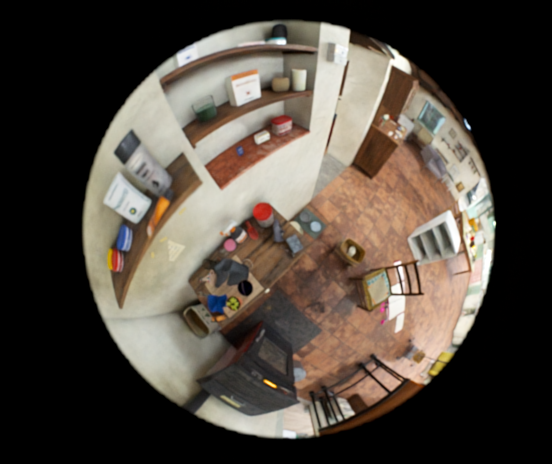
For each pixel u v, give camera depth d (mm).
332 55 196
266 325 1224
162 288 557
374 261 1564
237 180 584
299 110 579
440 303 1191
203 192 471
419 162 2378
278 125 570
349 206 1809
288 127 616
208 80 226
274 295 1448
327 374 1053
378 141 1368
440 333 876
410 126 2147
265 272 793
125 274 158
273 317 1362
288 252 832
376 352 1112
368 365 1037
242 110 326
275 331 1244
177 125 202
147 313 480
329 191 1880
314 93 428
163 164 250
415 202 1889
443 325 940
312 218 1742
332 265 1561
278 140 621
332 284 1489
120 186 110
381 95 750
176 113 254
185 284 781
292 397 352
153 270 433
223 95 342
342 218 1750
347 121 1368
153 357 232
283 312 1384
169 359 358
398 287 1424
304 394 902
